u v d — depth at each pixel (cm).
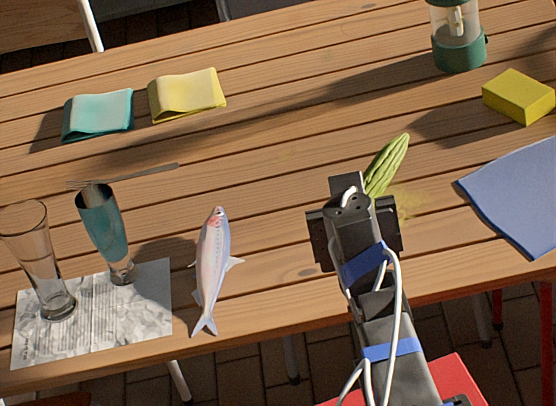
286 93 218.9
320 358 272.5
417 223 185.7
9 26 261.6
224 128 214.8
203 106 220.2
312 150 204.8
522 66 210.4
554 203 182.7
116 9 364.4
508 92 199.7
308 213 161.0
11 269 197.9
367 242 145.8
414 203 189.3
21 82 240.7
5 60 400.5
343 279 148.4
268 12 241.3
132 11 363.5
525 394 253.1
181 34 241.8
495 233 180.5
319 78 220.3
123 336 180.3
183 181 205.7
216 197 200.6
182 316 181.0
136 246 195.4
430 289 174.6
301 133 209.0
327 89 217.2
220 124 216.1
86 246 198.0
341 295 177.4
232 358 278.1
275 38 233.5
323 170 200.1
